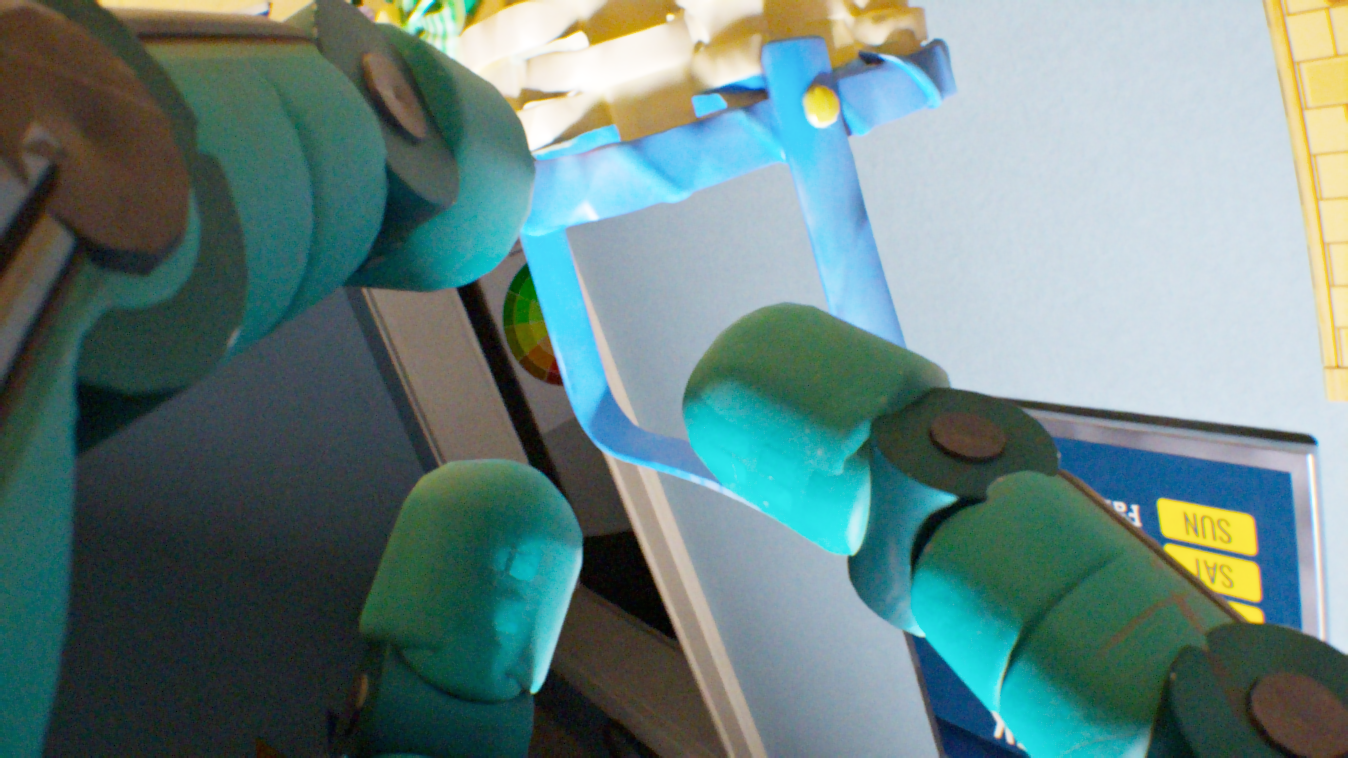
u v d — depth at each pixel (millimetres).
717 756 1698
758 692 1395
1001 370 713
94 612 2276
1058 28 545
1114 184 562
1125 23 507
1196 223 525
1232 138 484
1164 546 628
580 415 411
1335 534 525
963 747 959
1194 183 516
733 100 214
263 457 2499
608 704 2072
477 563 95
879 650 1048
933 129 665
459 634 93
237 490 2466
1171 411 596
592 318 1269
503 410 2395
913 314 769
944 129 656
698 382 95
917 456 79
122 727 2319
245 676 2496
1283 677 56
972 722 924
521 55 361
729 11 216
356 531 2648
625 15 205
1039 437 81
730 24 216
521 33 200
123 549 2312
